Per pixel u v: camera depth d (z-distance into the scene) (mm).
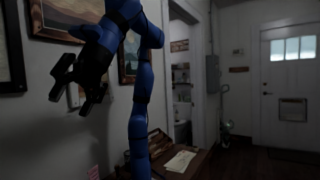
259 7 2901
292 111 2797
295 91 2748
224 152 2880
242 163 2501
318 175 2126
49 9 664
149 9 1269
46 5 655
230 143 3192
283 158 2569
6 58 552
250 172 2266
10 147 567
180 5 1715
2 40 543
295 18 2654
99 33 365
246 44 3056
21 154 592
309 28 2591
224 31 3228
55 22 683
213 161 2602
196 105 2392
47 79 665
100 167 881
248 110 3139
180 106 3631
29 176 613
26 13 606
